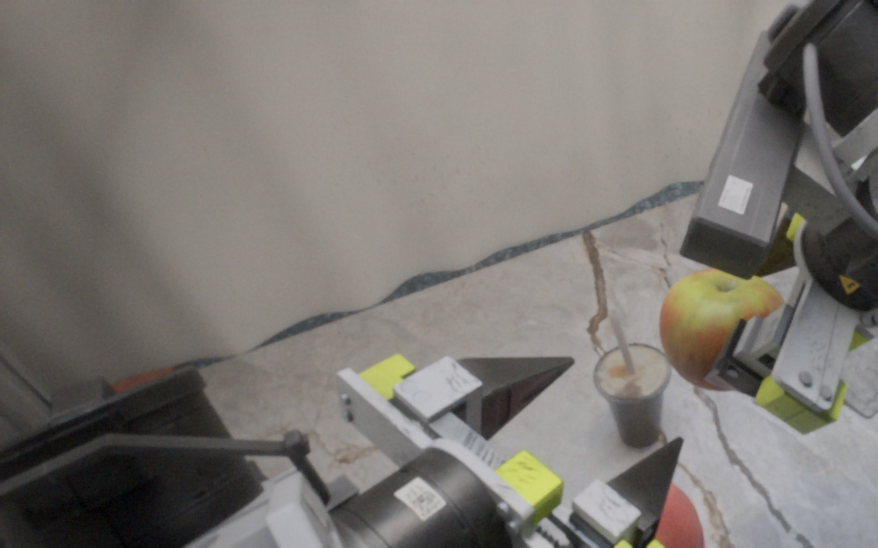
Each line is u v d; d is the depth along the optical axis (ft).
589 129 2.766
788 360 0.959
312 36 2.115
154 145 2.022
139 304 2.260
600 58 2.619
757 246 0.829
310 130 2.216
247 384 2.374
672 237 2.961
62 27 1.765
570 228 2.990
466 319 2.601
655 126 3.004
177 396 0.654
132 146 1.979
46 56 1.763
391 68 2.243
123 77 1.903
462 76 2.412
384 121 2.350
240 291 2.386
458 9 2.271
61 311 2.176
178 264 2.202
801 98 0.946
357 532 0.749
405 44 2.231
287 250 2.417
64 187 1.966
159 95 1.978
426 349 2.489
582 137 2.768
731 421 2.243
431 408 0.931
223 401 2.320
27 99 1.798
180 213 2.144
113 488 0.577
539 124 2.640
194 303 2.300
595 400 2.311
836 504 2.020
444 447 0.859
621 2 2.579
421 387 0.955
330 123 2.270
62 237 2.045
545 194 2.846
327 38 2.138
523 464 0.857
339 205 2.392
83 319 2.224
